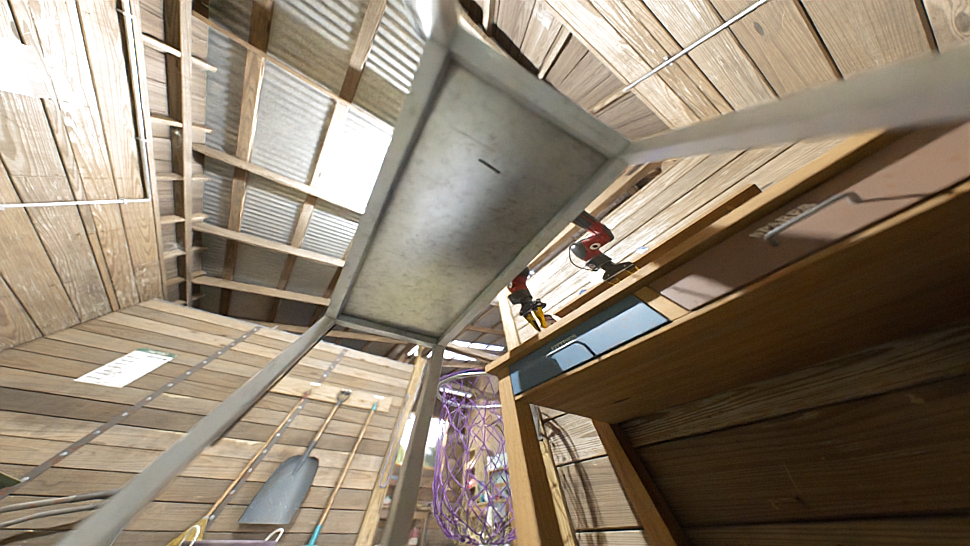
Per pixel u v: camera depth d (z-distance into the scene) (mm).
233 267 2924
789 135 190
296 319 3924
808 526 454
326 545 1626
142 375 1899
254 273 3075
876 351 513
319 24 1630
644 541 609
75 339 1892
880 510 413
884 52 722
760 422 580
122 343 2012
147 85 1481
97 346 1920
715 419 644
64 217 1485
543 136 400
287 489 1736
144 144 1556
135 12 1208
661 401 676
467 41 303
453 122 386
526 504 455
